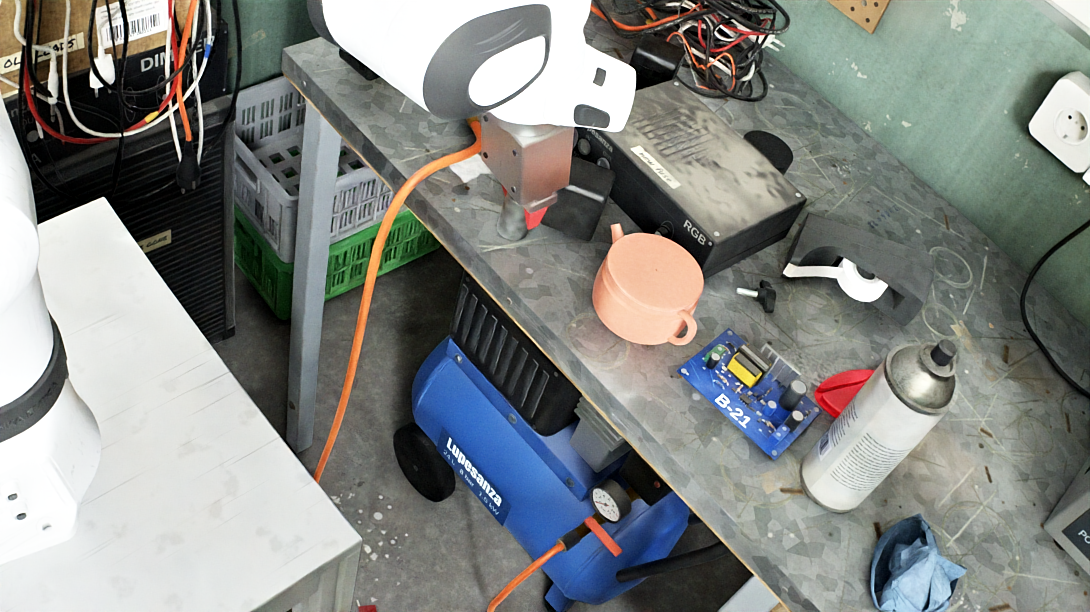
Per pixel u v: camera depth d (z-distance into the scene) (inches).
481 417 57.86
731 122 45.24
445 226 36.57
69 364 30.32
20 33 40.60
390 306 75.51
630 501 50.38
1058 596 32.32
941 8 42.05
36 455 24.52
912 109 45.59
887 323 39.12
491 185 38.18
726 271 38.51
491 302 52.29
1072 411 38.87
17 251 16.72
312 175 45.94
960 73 42.79
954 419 36.63
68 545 26.52
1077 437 37.92
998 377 38.91
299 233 49.77
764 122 46.01
